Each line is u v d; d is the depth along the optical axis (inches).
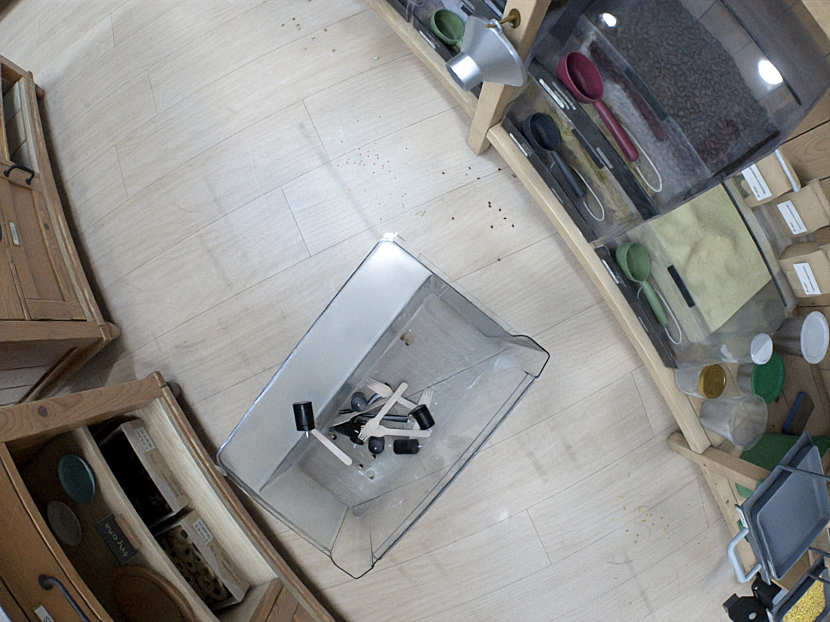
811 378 34.12
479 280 41.13
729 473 29.59
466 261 41.18
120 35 42.10
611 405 40.77
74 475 25.36
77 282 35.84
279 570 35.12
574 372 40.87
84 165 41.57
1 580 10.94
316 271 41.16
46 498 25.47
